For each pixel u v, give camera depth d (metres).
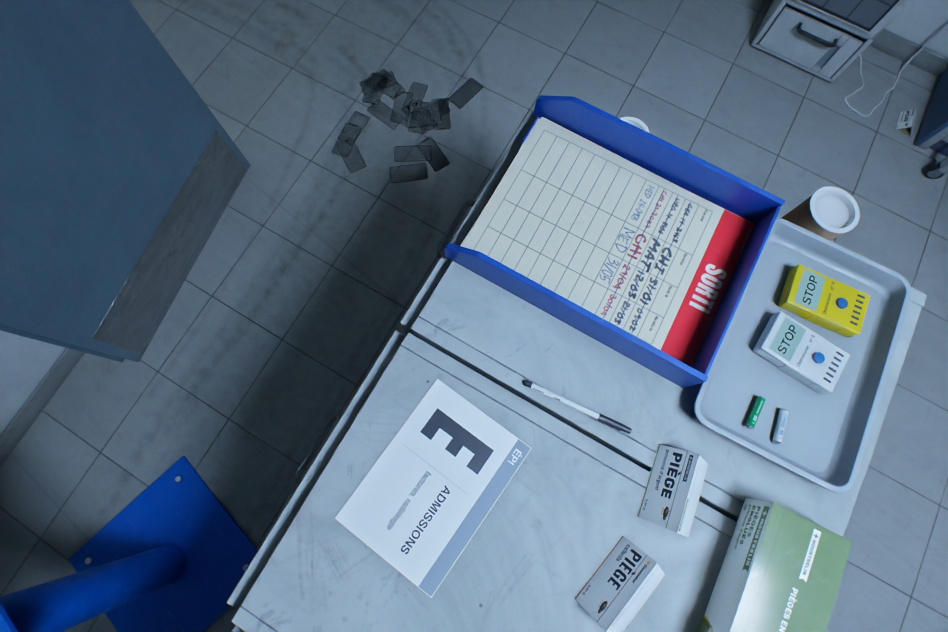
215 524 1.546
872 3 1.654
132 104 1.290
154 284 1.615
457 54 2.017
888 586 1.510
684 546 0.605
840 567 0.544
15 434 1.590
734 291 0.648
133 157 1.355
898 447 1.618
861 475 0.626
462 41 2.034
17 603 0.951
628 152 0.724
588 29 2.050
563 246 0.695
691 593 0.591
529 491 0.622
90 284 1.373
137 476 1.594
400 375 0.659
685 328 0.665
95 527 1.553
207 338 1.712
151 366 1.687
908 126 1.895
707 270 0.686
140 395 1.663
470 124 1.932
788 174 1.878
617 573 0.579
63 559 1.528
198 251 1.768
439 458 0.631
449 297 0.687
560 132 0.742
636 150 0.711
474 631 0.581
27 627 0.947
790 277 0.677
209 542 1.532
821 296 0.659
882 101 1.965
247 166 1.860
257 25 2.056
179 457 1.610
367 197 1.851
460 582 0.595
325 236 1.810
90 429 1.632
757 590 0.538
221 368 1.686
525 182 0.721
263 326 1.724
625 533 0.609
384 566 0.599
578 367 0.662
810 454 0.630
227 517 1.551
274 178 1.872
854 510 1.568
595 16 2.068
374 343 1.709
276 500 1.577
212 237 1.809
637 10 2.077
